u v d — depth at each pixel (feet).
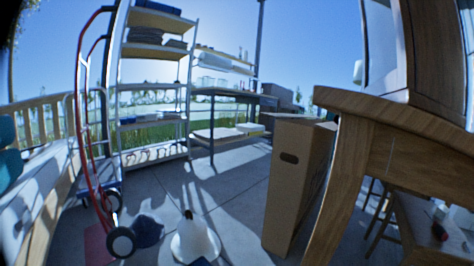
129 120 3.918
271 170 2.176
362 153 0.609
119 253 1.329
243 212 3.541
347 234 2.793
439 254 0.407
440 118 0.237
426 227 0.763
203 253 2.160
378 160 0.609
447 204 0.847
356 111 0.490
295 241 2.677
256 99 7.842
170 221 2.751
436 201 2.823
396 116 0.380
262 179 5.326
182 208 3.266
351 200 0.668
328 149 3.695
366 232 2.523
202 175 5.064
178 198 3.598
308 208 2.877
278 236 2.284
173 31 5.031
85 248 1.035
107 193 2.020
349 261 2.074
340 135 0.671
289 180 2.016
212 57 6.382
